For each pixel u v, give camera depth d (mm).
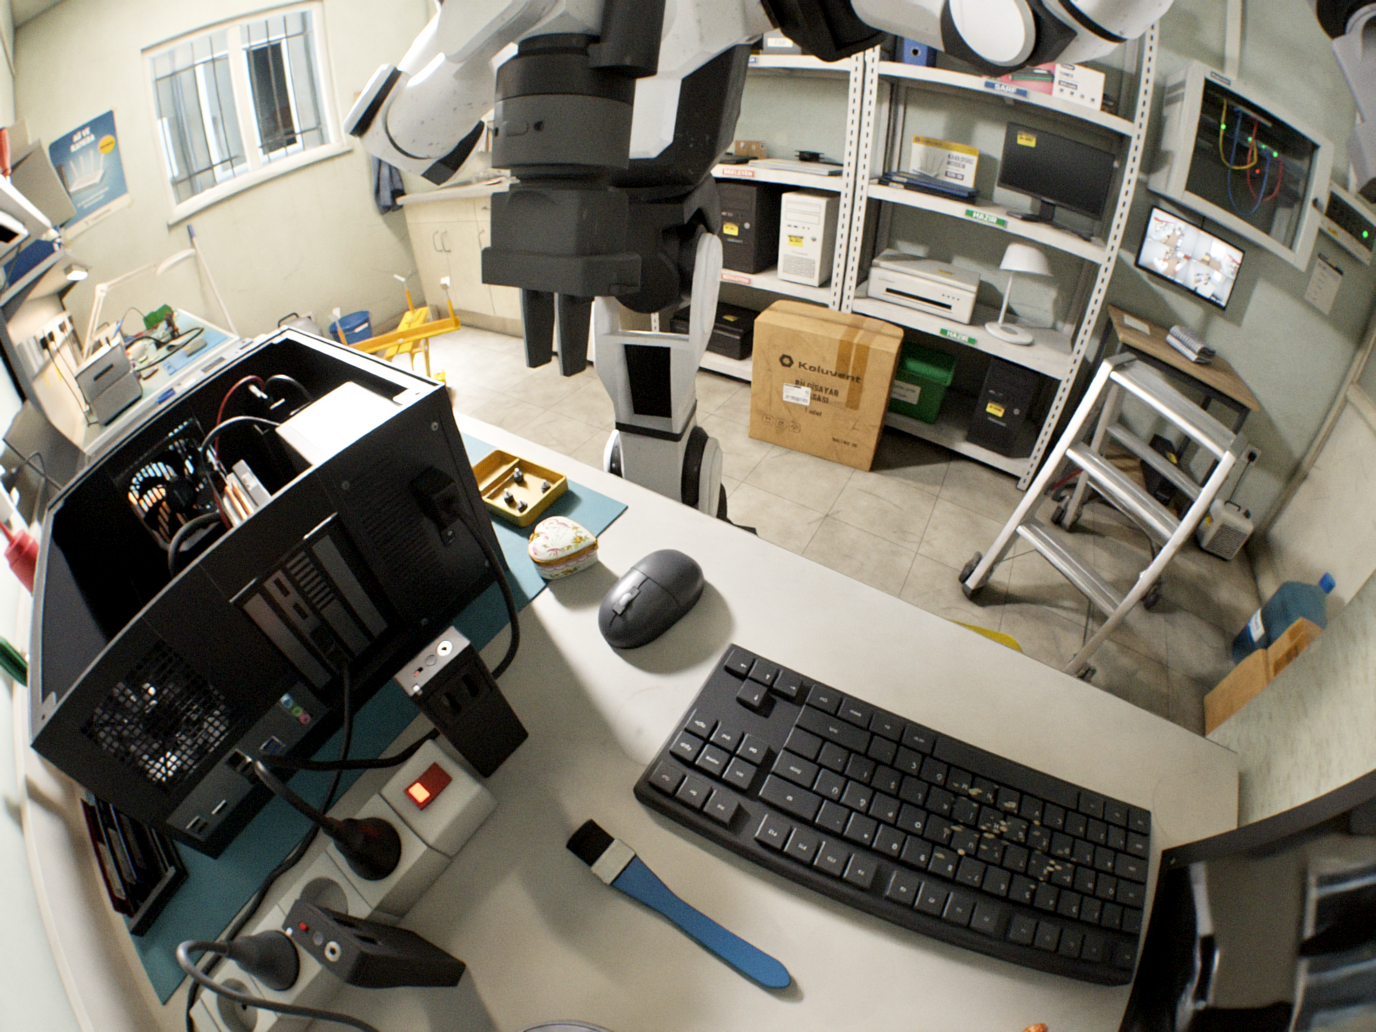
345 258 2618
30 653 147
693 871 280
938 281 1634
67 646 204
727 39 370
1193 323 1331
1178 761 290
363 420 326
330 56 1758
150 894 191
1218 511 1471
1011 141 1262
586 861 276
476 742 293
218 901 219
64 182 726
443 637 258
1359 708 154
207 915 208
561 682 374
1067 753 314
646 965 239
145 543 382
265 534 241
